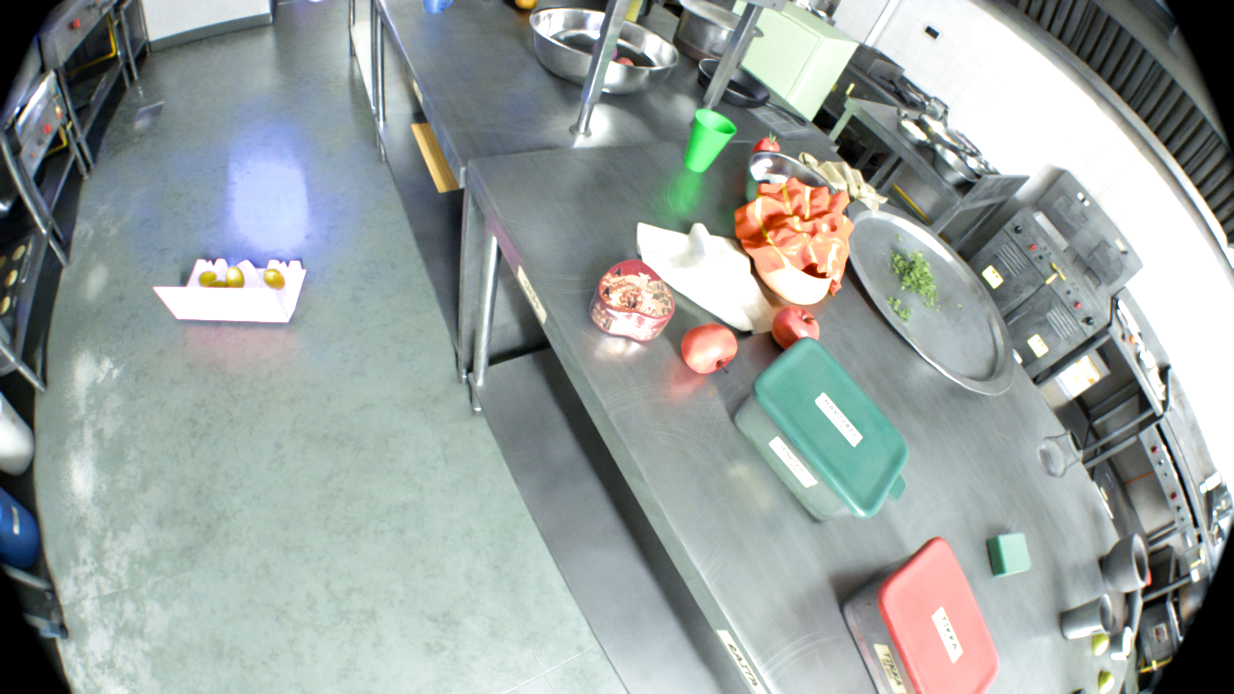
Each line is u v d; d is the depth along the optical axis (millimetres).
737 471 516
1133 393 1903
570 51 907
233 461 1078
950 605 387
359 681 885
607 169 781
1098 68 1514
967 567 517
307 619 929
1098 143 1783
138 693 604
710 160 834
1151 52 905
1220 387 1264
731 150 961
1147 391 1437
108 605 696
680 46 1365
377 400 1331
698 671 942
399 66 1633
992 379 769
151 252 1321
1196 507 1115
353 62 2393
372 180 1848
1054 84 1902
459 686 956
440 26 1075
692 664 950
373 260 1616
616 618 977
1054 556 572
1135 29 928
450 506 1223
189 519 941
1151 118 1301
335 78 2248
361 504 1147
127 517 857
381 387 1358
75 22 911
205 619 818
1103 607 448
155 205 1435
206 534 941
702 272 648
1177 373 1585
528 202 676
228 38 2306
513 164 720
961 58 2385
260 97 1998
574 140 880
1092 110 1742
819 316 718
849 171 1024
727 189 856
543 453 1168
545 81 1004
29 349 910
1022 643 458
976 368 790
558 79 1027
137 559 812
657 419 527
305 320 1399
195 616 810
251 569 943
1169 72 858
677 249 699
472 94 892
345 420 1264
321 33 2551
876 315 772
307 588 973
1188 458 1283
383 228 1714
